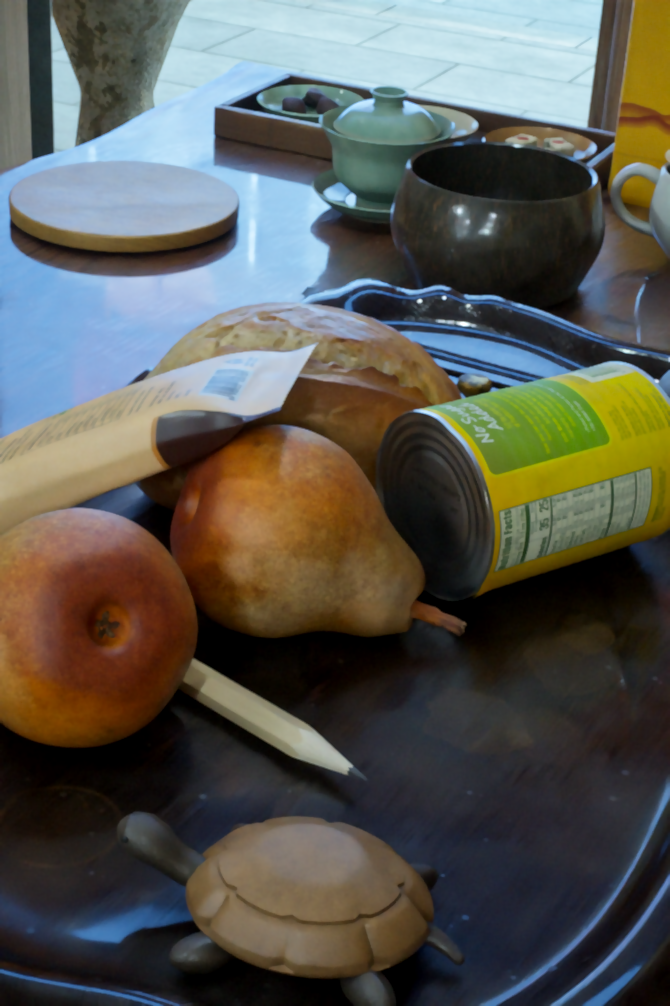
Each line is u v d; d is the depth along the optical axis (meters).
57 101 4.052
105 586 0.555
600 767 0.601
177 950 0.499
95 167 1.231
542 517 0.659
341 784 0.585
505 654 0.659
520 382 0.878
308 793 0.580
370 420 0.699
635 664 0.658
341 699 0.628
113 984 0.482
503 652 0.660
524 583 0.705
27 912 0.523
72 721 0.557
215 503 0.621
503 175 1.150
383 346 0.723
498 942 0.522
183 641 0.568
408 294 0.942
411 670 0.647
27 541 0.561
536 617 0.683
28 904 0.526
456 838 0.564
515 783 0.590
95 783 0.579
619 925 0.521
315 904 0.493
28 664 0.547
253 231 1.175
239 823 0.565
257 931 0.493
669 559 0.728
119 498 0.750
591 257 1.072
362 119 1.174
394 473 0.696
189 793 0.577
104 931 0.518
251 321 0.722
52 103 3.023
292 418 0.693
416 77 4.397
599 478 0.672
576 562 0.722
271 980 0.504
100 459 0.638
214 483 0.626
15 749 0.593
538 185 1.146
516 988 0.505
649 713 0.630
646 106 1.230
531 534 0.659
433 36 4.776
